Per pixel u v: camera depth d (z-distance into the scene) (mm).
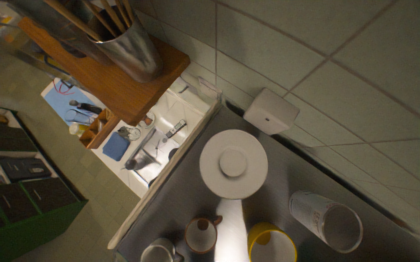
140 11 241
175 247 260
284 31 122
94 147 724
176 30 229
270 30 130
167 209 279
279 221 269
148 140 789
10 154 1289
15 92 1937
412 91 91
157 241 233
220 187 237
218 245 260
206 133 320
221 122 326
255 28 139
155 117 786
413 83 87
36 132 1743
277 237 248
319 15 94
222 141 259
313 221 197
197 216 243
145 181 702
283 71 165
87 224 1437
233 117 329
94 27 178
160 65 259
